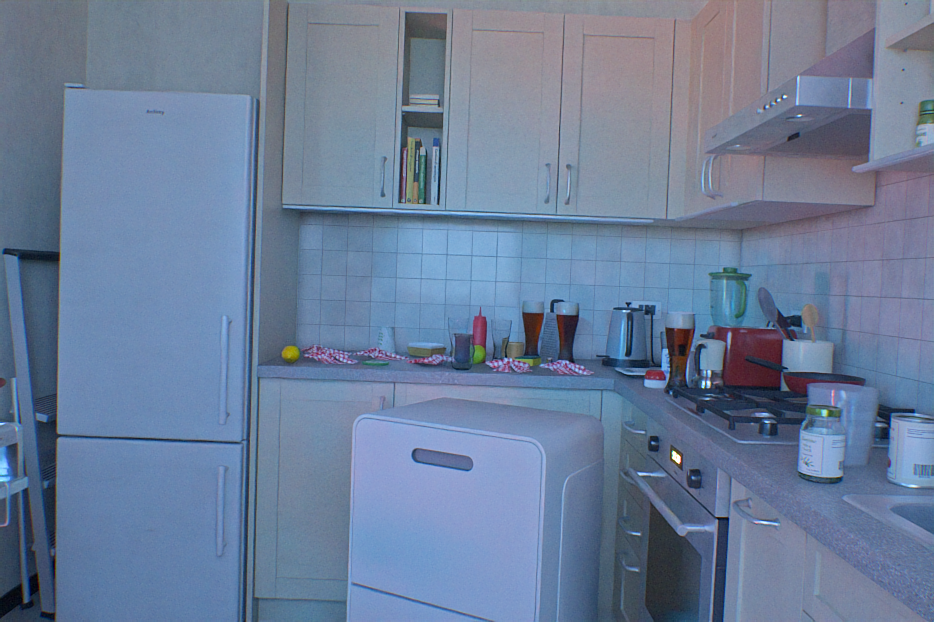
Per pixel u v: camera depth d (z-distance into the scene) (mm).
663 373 2383
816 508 1111
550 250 3177
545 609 1743
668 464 1925
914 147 1519
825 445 1250
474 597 1790
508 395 2619
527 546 1724
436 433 1834
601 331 3192
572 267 3181
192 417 2521
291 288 3057
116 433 2520
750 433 1644
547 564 1739
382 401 2584
